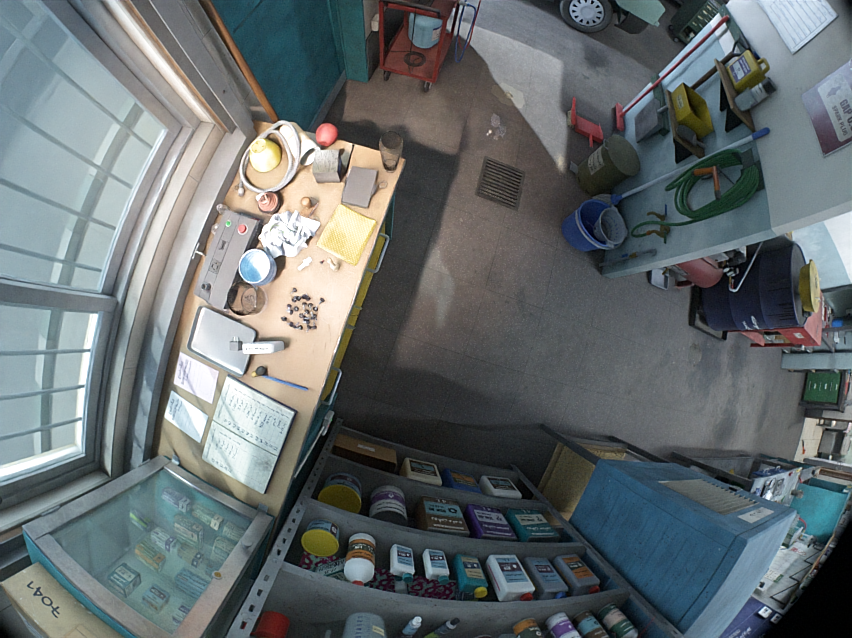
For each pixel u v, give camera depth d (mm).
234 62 730
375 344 1711
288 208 852
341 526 752
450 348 1707
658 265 1279
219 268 760
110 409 629
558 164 1911
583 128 1969
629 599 397
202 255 829
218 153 832
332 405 1561
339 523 754
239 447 719
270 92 1246
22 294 348
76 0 241
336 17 1436
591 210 1712
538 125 1964
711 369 1630
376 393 1663
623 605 397
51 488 367
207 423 743
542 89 2028
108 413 627
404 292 1761
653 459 1123
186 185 763
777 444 1359
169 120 697
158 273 752
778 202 508
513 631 395
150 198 723
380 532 749
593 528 789
